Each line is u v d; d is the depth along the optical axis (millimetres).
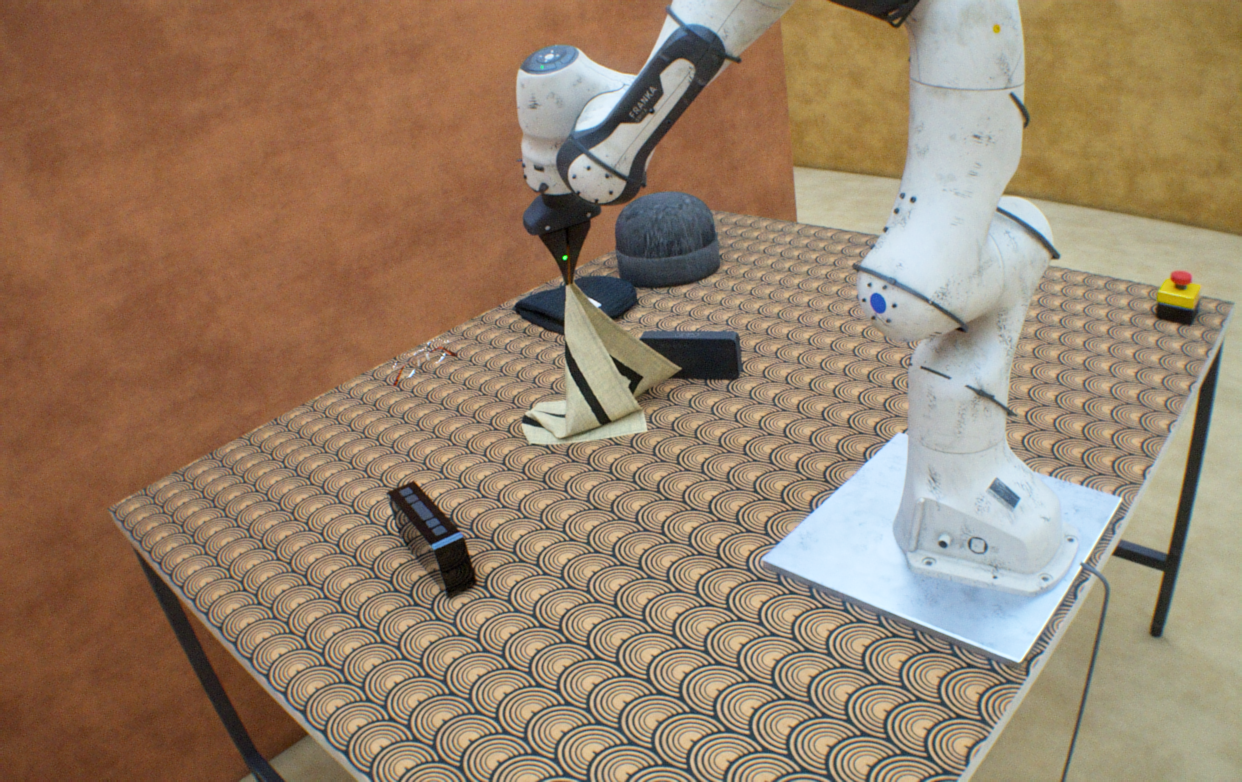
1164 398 1276
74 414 1472
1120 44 3903
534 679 973
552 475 1331
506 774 859
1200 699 1700
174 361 1594
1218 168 3815
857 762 815
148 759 1706
